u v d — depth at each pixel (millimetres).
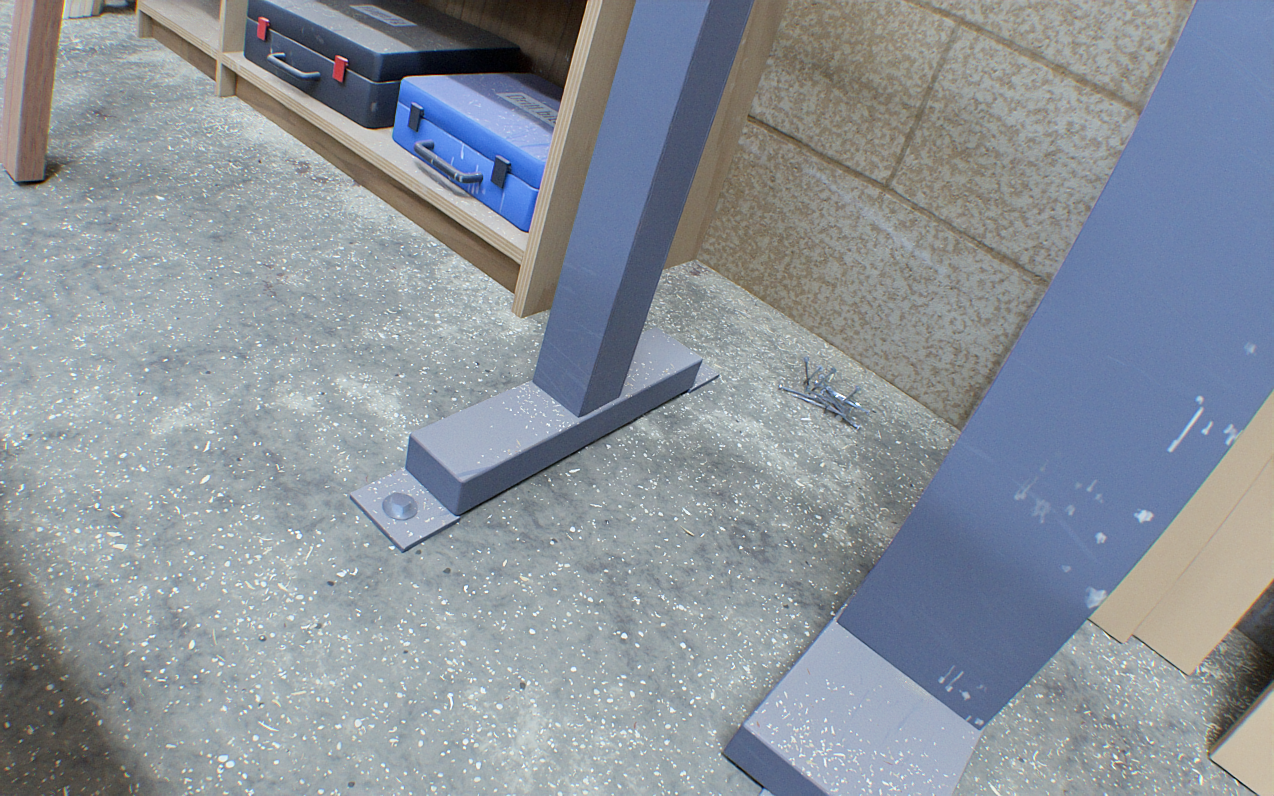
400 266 923
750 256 1103
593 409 725
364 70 986
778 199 1047
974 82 835
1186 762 624
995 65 813
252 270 834
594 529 676
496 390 788
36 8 734
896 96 899
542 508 678
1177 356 389
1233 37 317
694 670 586
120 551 515
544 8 1165
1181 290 377
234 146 1066
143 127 1047
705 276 1124
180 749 422
